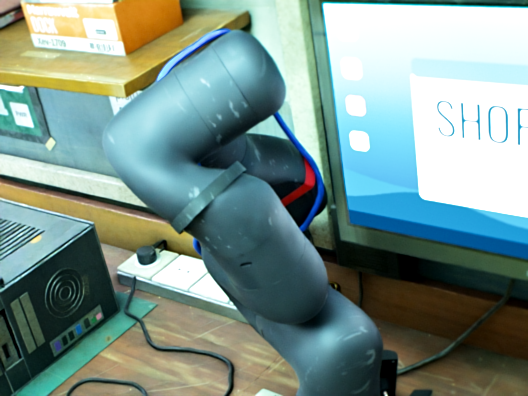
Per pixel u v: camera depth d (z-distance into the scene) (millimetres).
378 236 1109
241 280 865
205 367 1417
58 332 1500
